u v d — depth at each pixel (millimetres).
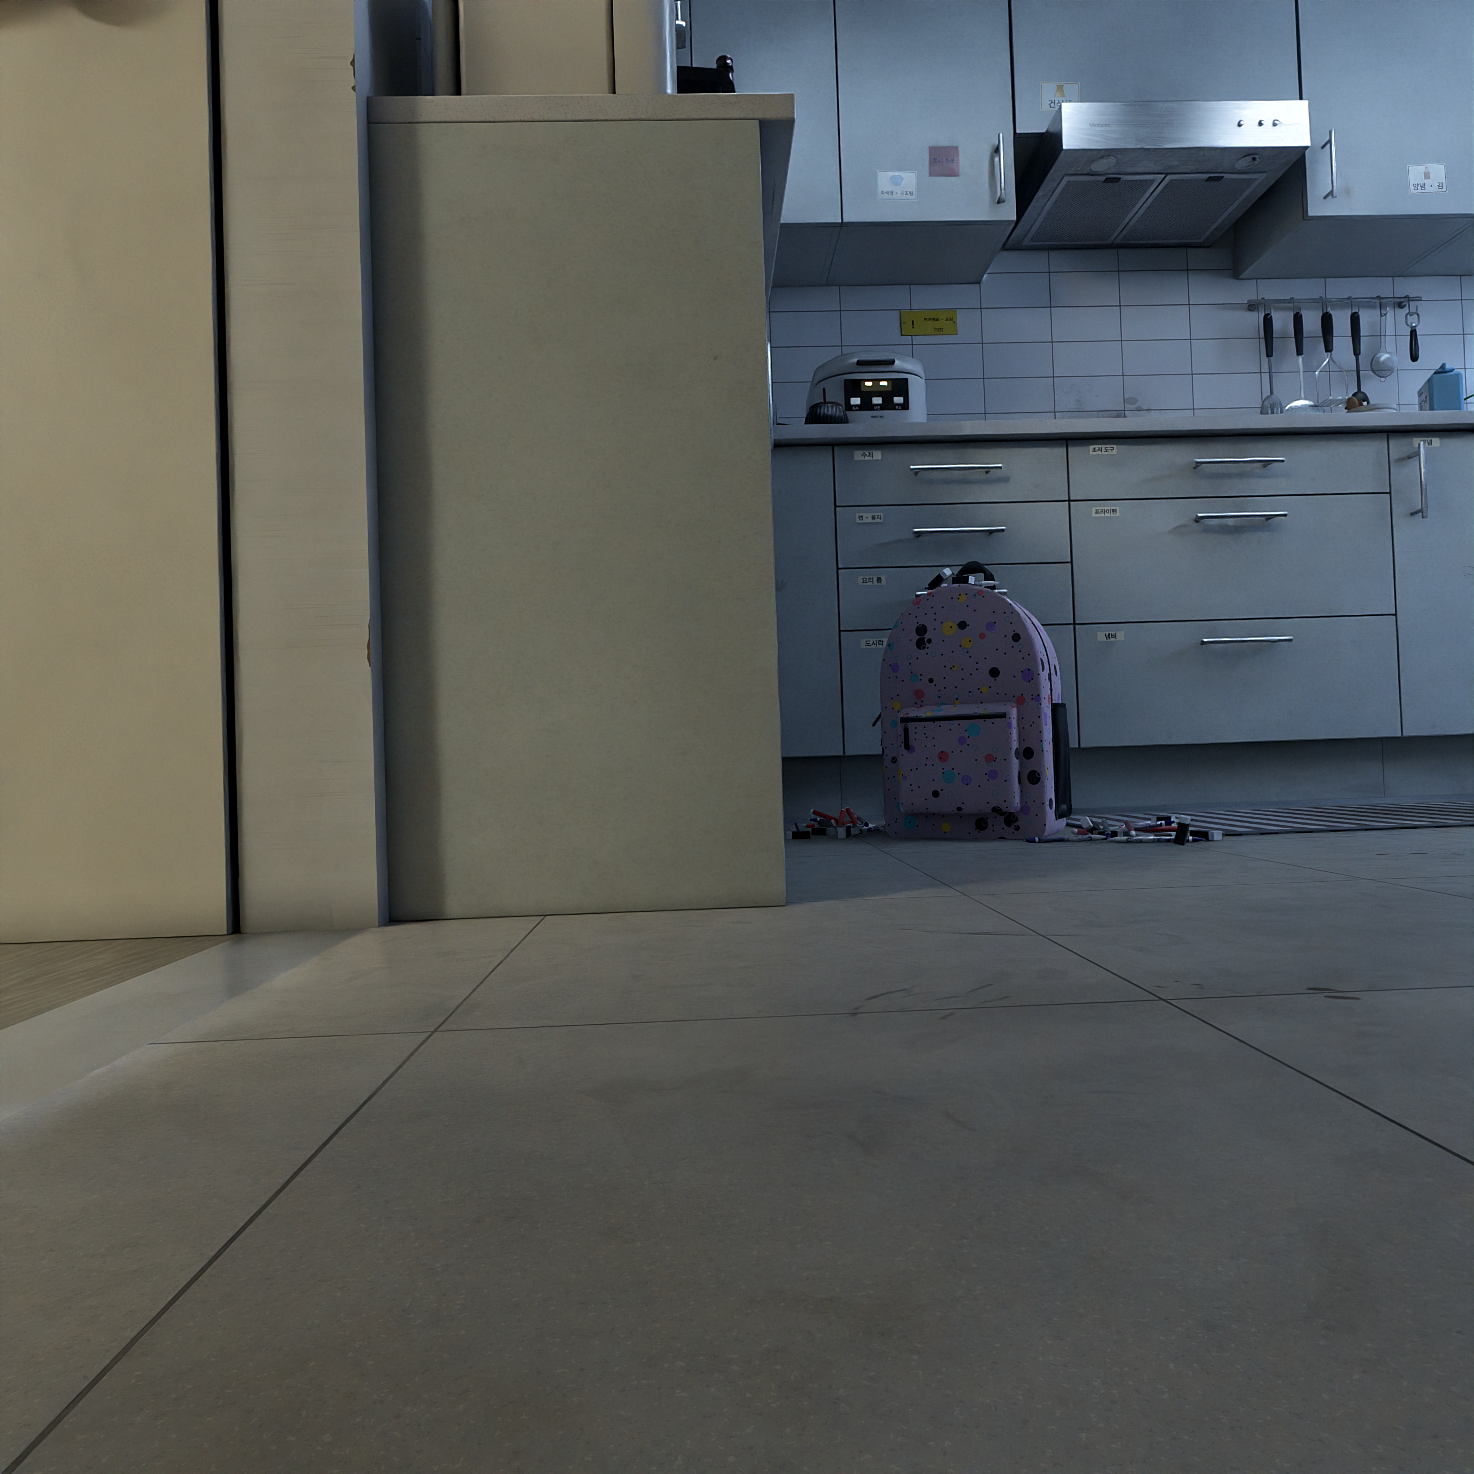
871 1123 420
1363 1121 404
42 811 954
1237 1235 315
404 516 1015
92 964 833
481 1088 482
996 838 1679
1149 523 2159
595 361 1025
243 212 981
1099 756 2210
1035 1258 305
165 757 959
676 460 1026
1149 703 2151
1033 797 1646
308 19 988
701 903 1017
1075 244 2732
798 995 645
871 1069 491
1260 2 2452
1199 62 2443
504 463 1019
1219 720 2155
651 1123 428
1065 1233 320
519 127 1027
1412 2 2466
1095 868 1242
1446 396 2338
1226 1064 480
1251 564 2165
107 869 955
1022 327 2746
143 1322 286
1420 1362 249
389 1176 382
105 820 956
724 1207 347
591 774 1016
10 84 967
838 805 2187
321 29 988
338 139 986
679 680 1021
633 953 802
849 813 1997
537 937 889
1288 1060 483
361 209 993
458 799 1011
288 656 974
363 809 974
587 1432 233
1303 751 2227
